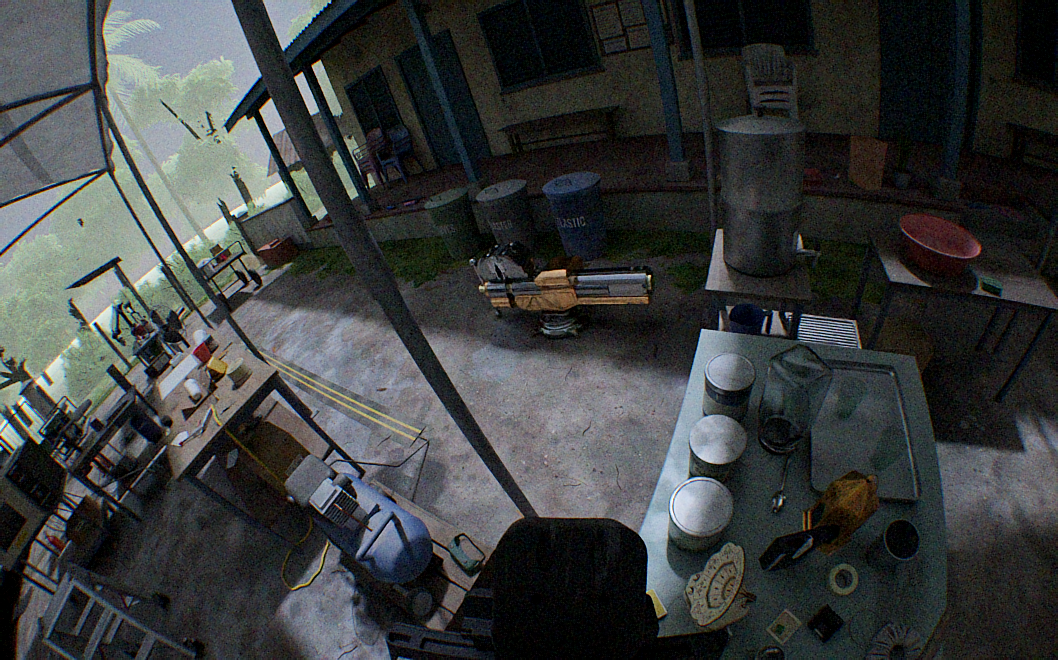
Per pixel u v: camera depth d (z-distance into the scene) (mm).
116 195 9467
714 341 920
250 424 2035
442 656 134
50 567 1512
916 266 1002
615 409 1759
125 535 1792
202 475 2176
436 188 4777
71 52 566
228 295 6311
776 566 453
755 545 519
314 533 1603
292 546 1467
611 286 1958
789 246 843
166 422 1305
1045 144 1150
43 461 1373
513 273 2201
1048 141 1106
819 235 2268
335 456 2013
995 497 677
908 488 451
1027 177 1376
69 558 1391
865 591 371
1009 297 694
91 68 724
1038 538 441
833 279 1939
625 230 3168
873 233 1235
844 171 2187
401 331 625
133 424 2216
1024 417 772
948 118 1260
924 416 531
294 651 1094
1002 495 659
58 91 682
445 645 143
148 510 1984
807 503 534
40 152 912
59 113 819
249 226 7366
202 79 10580
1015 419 800
